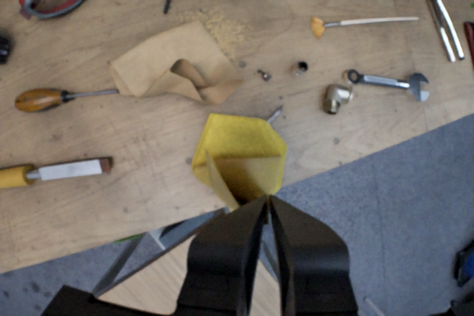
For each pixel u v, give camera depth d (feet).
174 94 0.953
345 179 4.394
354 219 4.547
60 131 0.884
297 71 0.957
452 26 1.111
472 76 1.233
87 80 0.879
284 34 0.994
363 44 1.062
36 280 3.622
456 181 5.040
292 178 1.082
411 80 1.090
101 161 0.885
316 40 1.021
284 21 0.986
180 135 0.979
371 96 1.102
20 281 3.555
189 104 0.969
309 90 1.045
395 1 1.065
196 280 0.221
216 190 0.715
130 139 0.945
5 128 0.825
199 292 0.207
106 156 0.936
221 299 0.200
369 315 5.048
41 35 0.805
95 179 0.938
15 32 0.772
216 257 0.227
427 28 1.122
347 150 1.112
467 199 5.234
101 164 0.889
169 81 0.792
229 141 1.005
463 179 5.096
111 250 3.832
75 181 0.922
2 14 0.738
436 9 1.073
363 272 4.787
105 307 0.198
